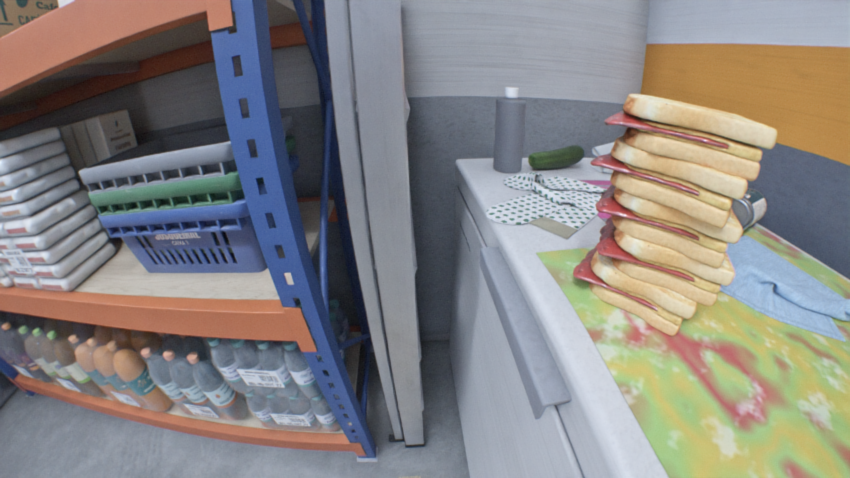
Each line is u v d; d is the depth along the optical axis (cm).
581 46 71.5
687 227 19.9
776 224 39.8
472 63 73.8
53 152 42.3
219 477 67.7
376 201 40.6
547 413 25.6
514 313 30.0
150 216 43.9
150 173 41.8
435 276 107.1
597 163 23.1
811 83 29.0
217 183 42.2
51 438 61.8
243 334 48.0
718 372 17.5
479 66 74.2
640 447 14.3
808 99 30.2
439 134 82.9
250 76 28.5
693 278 20.3
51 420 67.7
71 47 23.0
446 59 73.0
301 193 88.9
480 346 56.3
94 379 64.2
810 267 26.3
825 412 11.3
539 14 67.3
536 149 86.3
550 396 21.0
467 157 86.6
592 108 80.4
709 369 18.0
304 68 71.7
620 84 76.7
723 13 42.9
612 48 71.5
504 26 69.0
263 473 71.6
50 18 20.5
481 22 68.5
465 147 85.1
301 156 83.4
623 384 18.9
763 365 16.7
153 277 52.8
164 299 46.8
